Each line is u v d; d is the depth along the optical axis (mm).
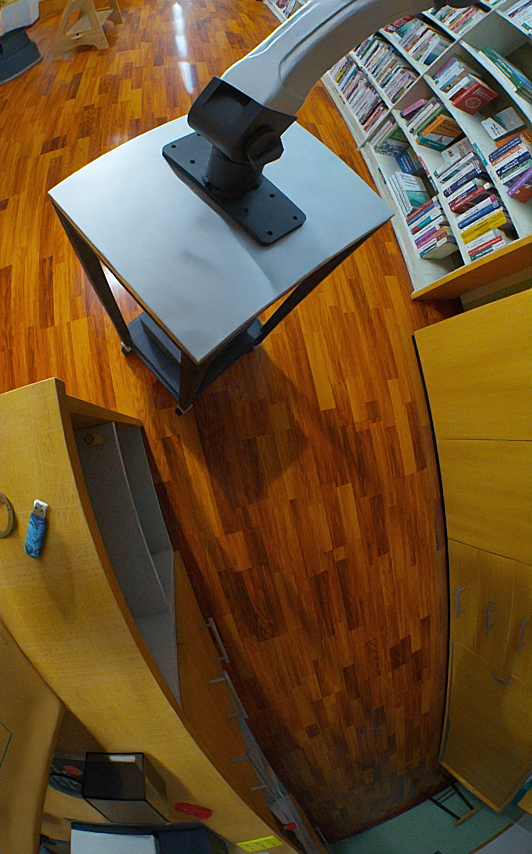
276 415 1256
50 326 1011
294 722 1277
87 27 650
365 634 1375
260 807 343
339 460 1328
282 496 1262
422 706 1519
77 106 936
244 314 341
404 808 1601
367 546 1367
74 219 283
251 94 177
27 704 173
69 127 944
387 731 1450
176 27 1028
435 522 1475
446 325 1140
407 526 1426
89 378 1062
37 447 240
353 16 99
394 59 833
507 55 469
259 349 1238
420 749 1559
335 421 1323
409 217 1303
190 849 200
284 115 208
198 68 1116
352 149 1378
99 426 595
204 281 329
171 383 940
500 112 710
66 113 923
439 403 1289
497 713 1039
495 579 1110
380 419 1382
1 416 228
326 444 1312
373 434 1372
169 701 269
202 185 316
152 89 1053
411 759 1543
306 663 1292
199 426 1177
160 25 987
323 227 368
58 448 246
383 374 1388
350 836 1388
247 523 1224
